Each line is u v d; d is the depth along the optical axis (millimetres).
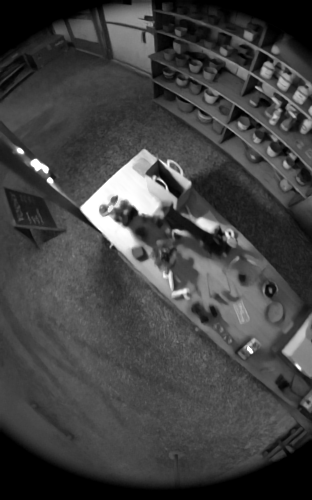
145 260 1426
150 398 2120
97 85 2761
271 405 2025
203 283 1394
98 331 2250
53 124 2673
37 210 2100
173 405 2097
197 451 1950
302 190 1900
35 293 2326
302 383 1242
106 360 2199
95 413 2090
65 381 2161
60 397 2124
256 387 2087
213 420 2039
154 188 1348
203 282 1395
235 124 2022
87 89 2760
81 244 2394
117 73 2797
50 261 2377
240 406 2054
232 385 2109
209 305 1373
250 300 1367
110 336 2241
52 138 2631
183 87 2118
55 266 2368
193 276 1403
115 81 2759
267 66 1149
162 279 1406
